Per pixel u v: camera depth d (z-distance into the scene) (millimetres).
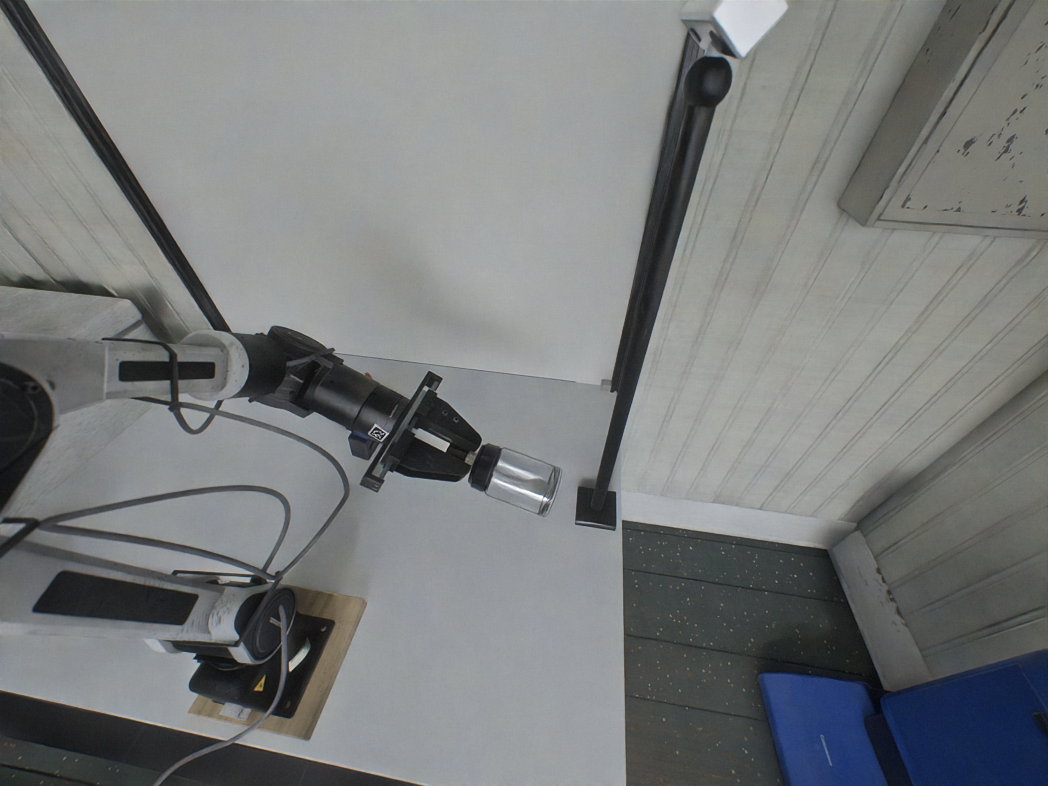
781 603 1250
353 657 456
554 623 485
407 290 716
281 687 357
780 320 835
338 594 489
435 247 649
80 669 443
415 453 415
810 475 1159
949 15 494
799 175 652
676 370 966
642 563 1332
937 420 954
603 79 468
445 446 679
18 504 773
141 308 1091
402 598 503
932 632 1000
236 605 314
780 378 937
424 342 796
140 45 518
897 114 560
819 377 919
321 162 584
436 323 758
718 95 234
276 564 530
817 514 1285
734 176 666
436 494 612
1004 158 520
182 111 566
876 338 831
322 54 494
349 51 487
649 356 949
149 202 670
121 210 887
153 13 492
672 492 1320
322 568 528
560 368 788
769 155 639
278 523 572
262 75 519
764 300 809
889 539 1156
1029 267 696
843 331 831
